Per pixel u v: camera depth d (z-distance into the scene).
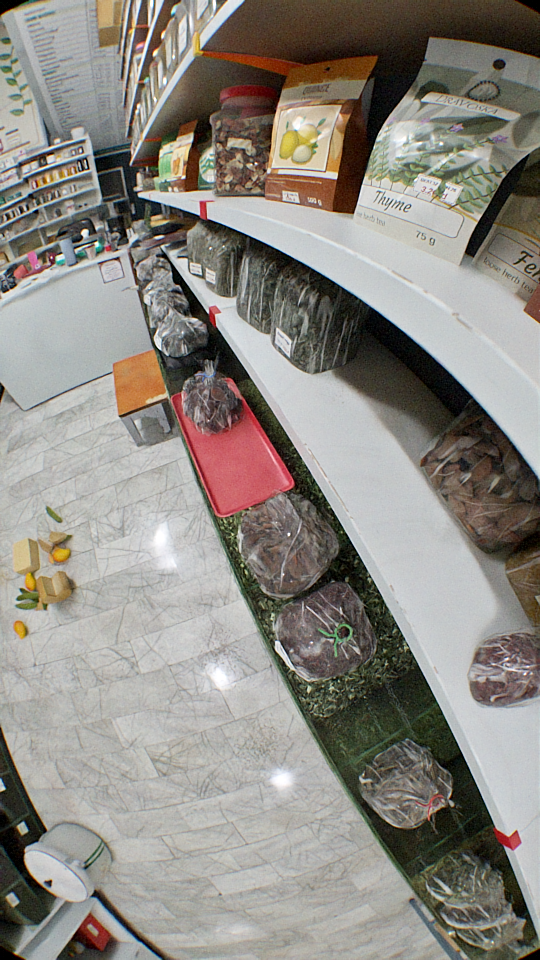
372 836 0.578
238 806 0.698
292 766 0.825
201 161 0.436
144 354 1.603
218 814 0.665
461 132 0.069
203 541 1.352
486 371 0.097
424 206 0.135
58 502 1.395
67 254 1.073
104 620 1.108
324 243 0.150
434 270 0.136
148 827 0.570
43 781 0.581
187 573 1.266
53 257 1.220
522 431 0.090
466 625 0.228
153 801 0.665
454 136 0.075
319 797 0.733
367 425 0.354
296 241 0.174
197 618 1.163
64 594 1.081
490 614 0.233
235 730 0.910
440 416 0.376
